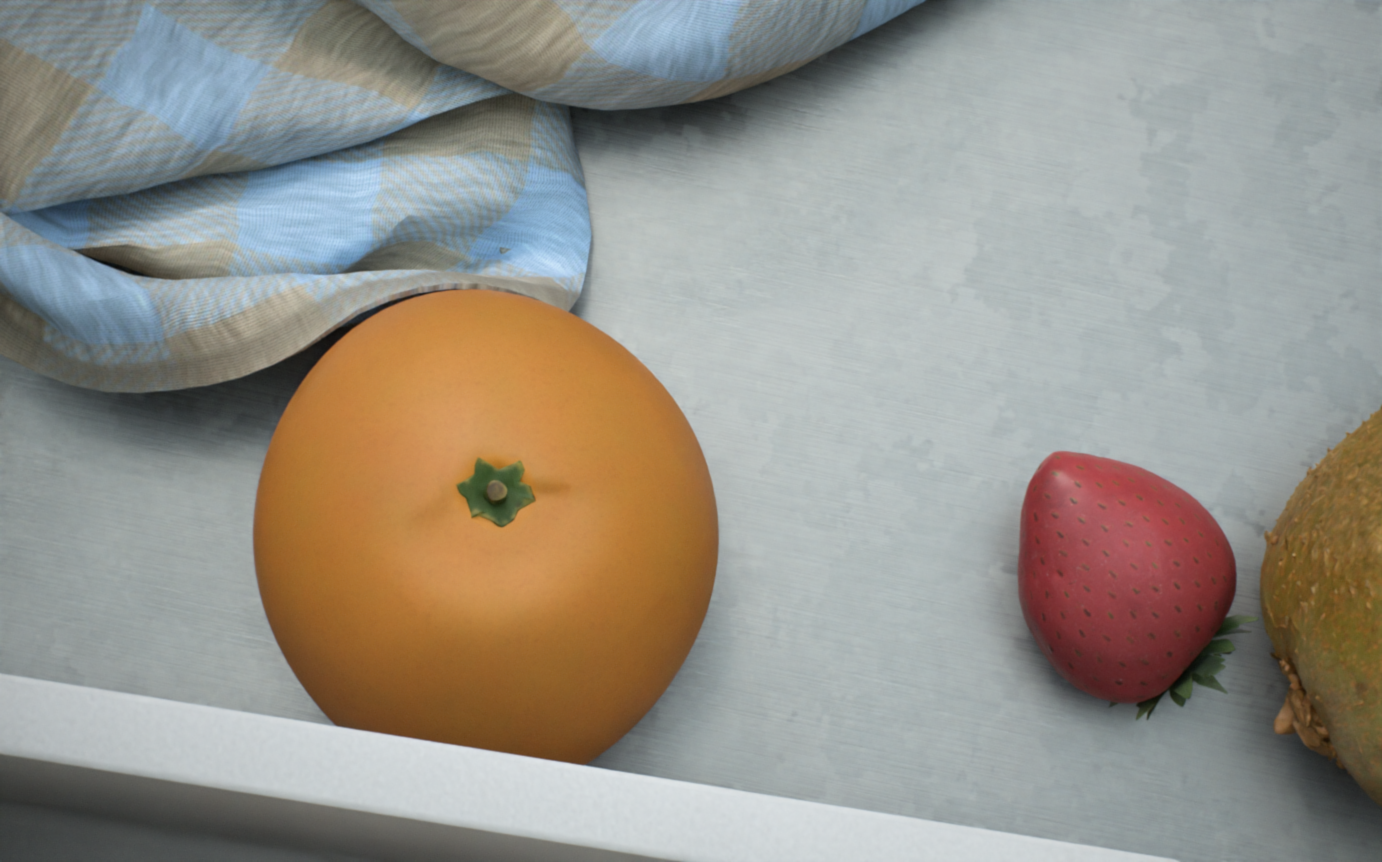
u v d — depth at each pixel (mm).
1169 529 421
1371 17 452
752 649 442
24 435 443
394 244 438
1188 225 449
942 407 446
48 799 421
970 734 441
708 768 440
